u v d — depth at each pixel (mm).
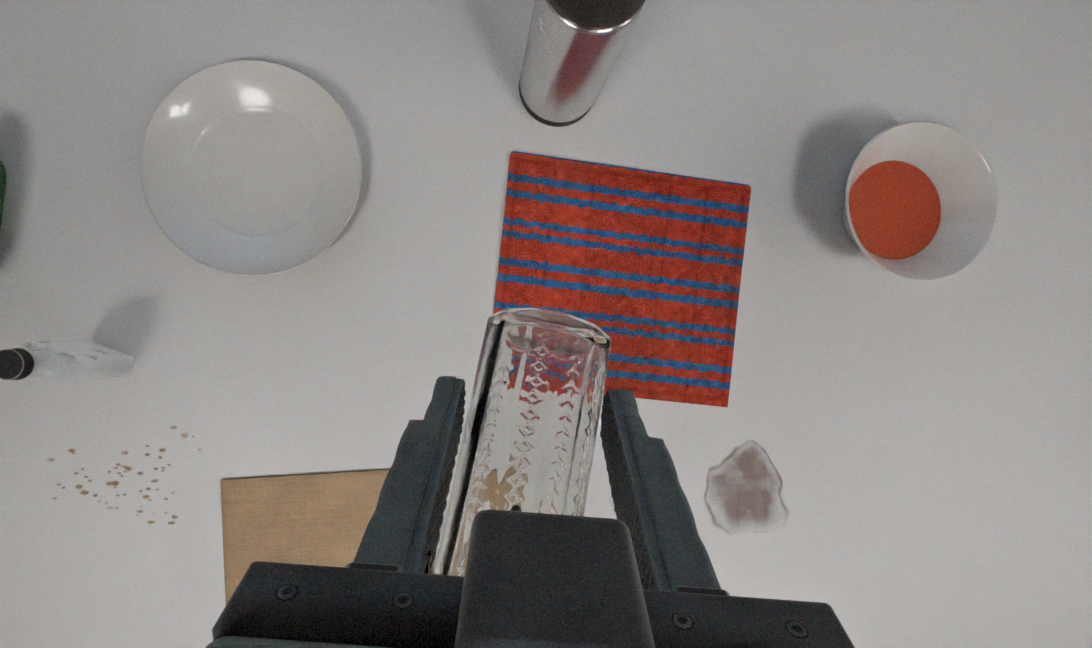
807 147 640
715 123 633
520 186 613
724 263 627
